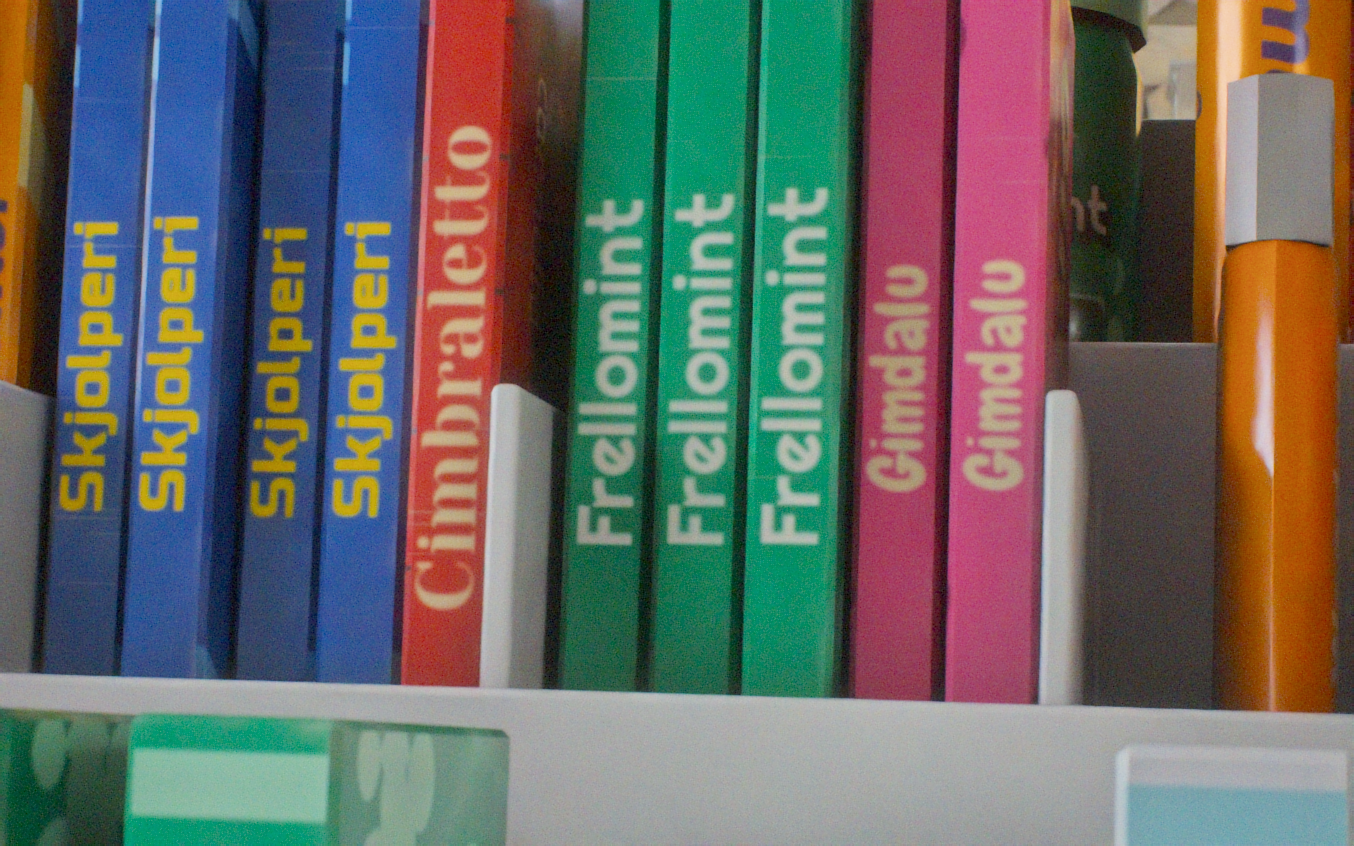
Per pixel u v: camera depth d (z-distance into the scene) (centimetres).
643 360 29.6
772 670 28.4
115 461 30.2
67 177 32.2
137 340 30.4
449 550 29.1
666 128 30.1
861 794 27.1
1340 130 36.9
